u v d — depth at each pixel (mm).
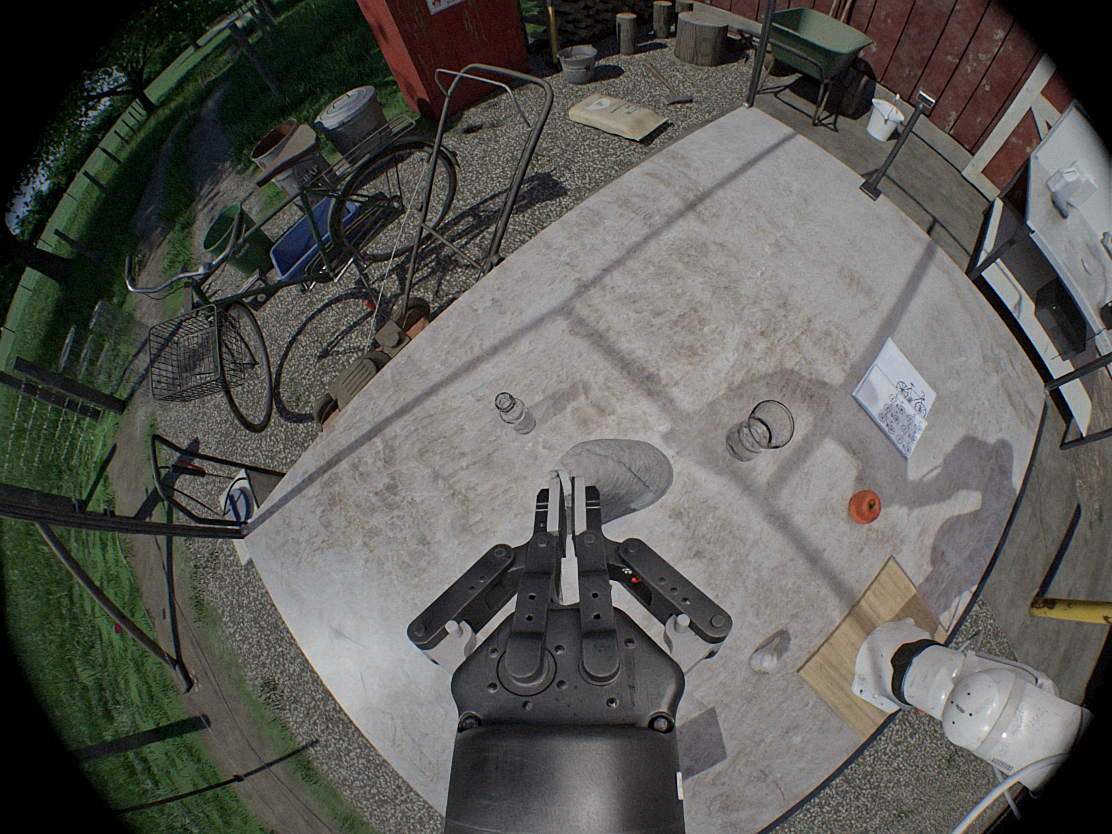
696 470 659
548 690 113
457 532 679
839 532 596
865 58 1620
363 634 647
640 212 804
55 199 33373
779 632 568
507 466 698
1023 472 535
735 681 556
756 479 641
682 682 112
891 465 608
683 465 663
